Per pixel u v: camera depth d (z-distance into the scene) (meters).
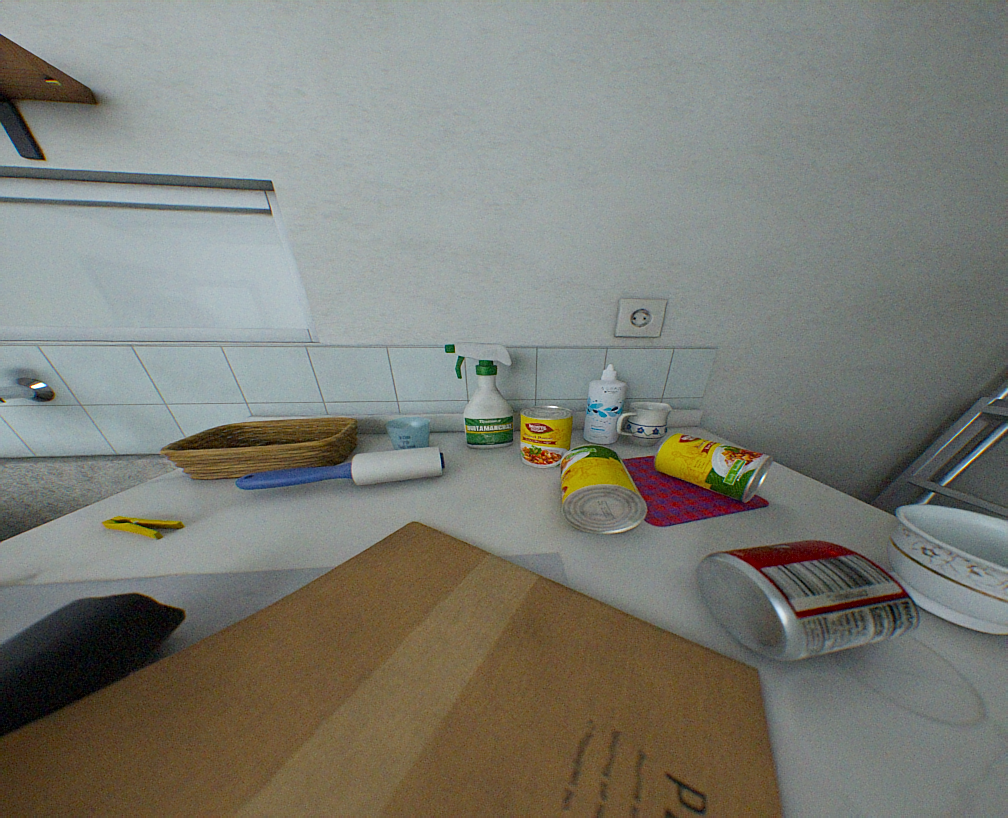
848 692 0.154
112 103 0.347
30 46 0.322
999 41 0.395
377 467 0.344
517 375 0.540
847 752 0.132
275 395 0.515
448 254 0.447
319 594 0.203
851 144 0.431
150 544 0.258
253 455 0.363
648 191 0.434
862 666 0.167
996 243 0.516
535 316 0.499
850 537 0.275
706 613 0.198
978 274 0.538
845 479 0.749
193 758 0.123
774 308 0.531
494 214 0.430
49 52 0.325
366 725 0.137
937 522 0.219
